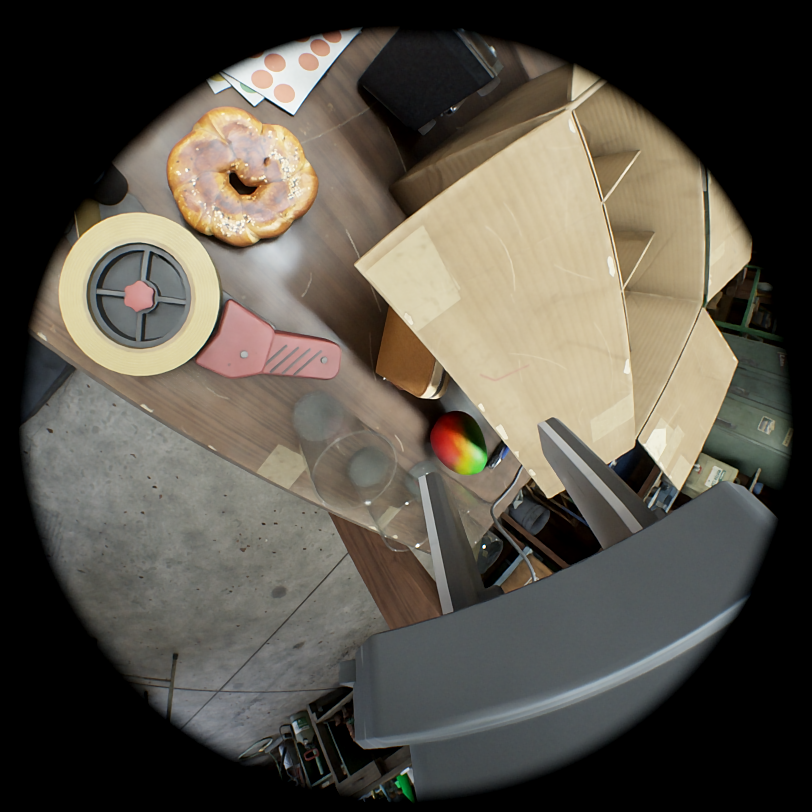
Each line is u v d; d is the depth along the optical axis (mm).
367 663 57
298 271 252
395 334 297
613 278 169
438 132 257
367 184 249
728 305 2060
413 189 239
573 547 2187
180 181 153
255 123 156
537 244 148
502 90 266
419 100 195
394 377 296
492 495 569
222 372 220
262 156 171
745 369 1531
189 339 183
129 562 883
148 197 165
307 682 1805
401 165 256
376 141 234
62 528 707
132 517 848
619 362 225
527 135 109
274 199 192
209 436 263
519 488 621
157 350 174
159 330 181
